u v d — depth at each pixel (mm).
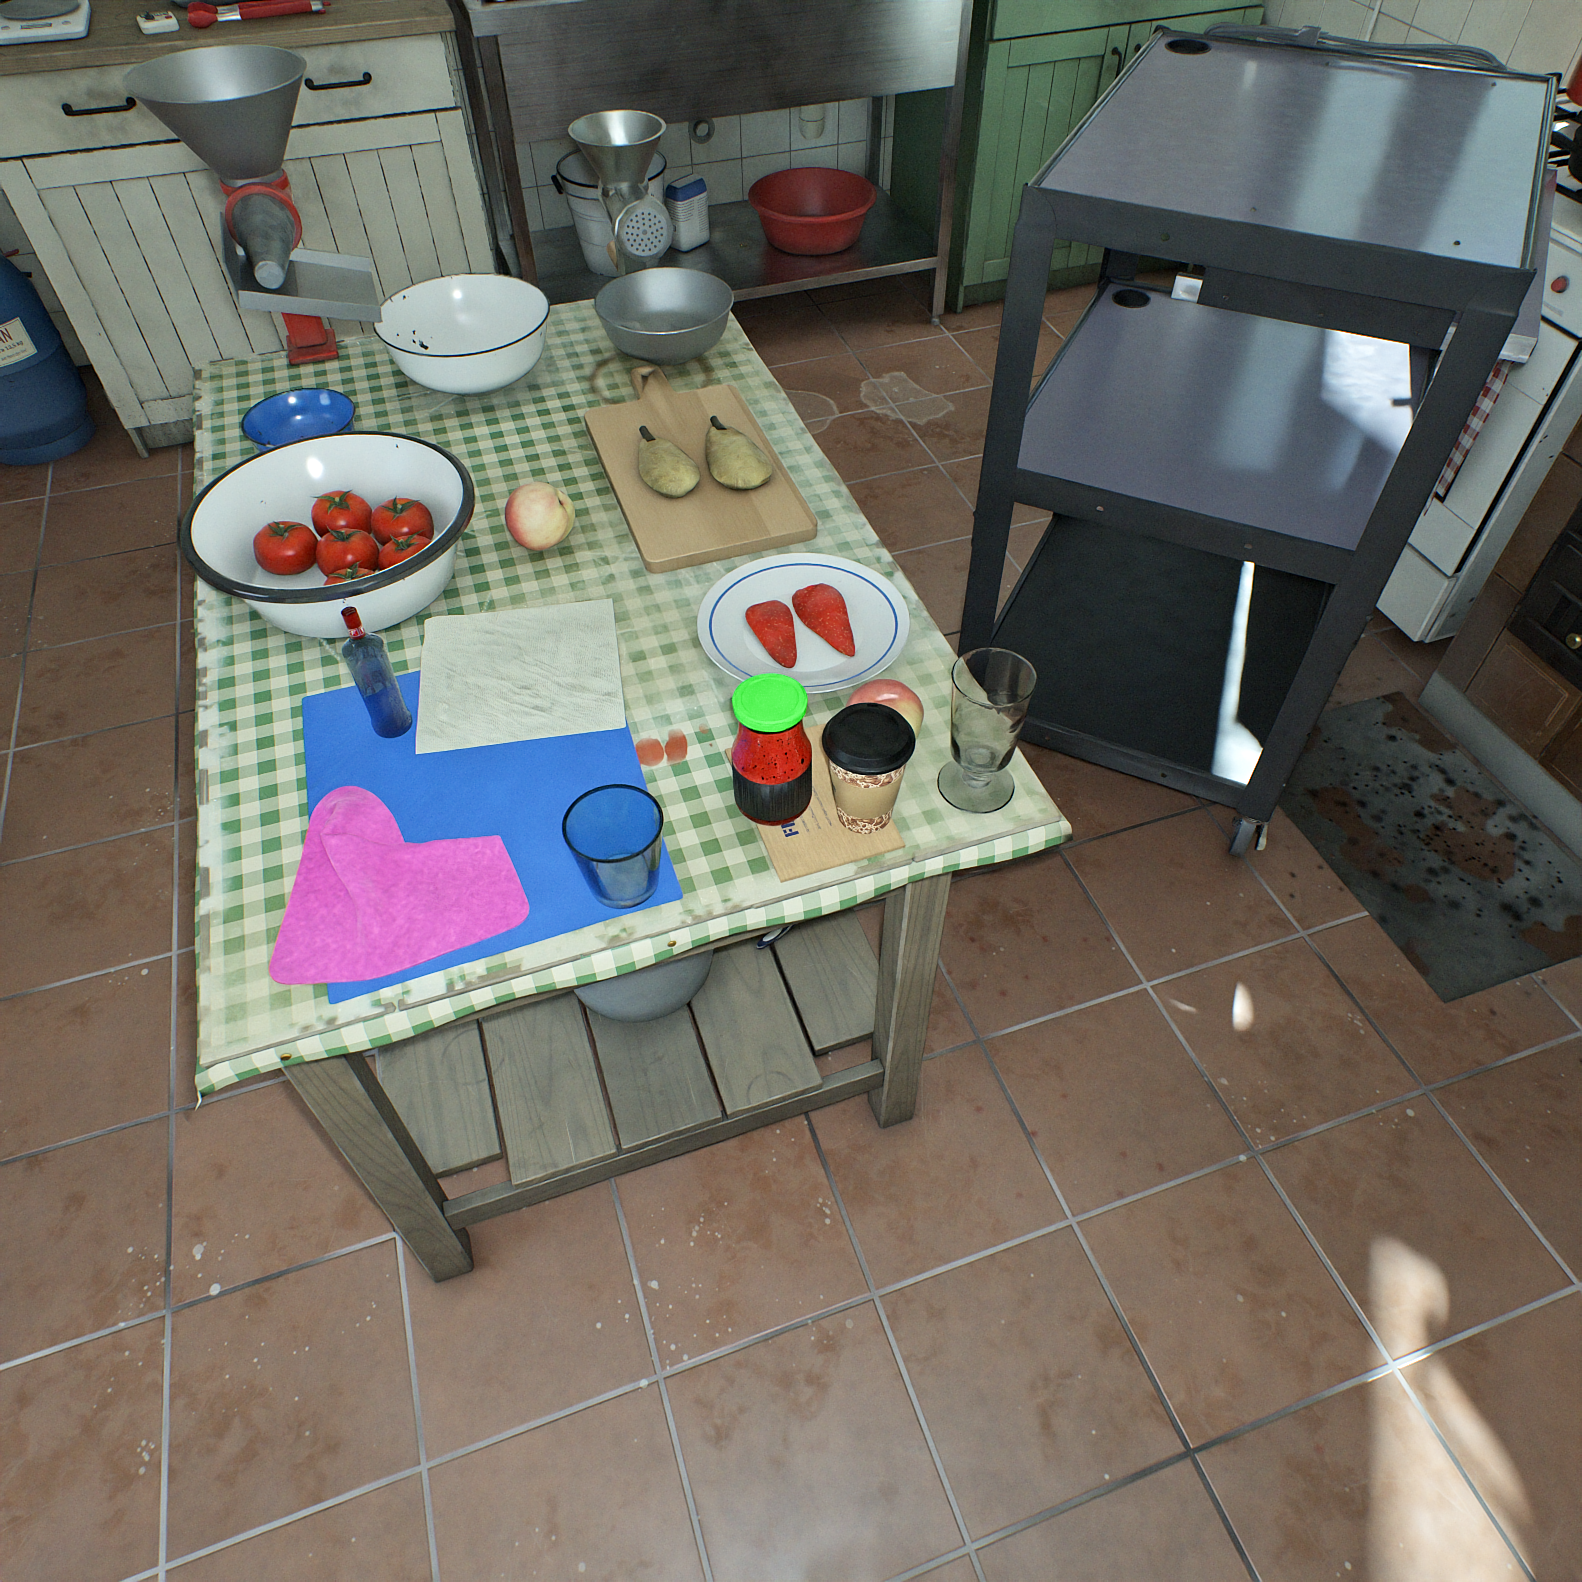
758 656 1262
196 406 1622
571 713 1208
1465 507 2140
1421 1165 1662
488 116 3099
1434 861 2026
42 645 2430
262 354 1722
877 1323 1522
